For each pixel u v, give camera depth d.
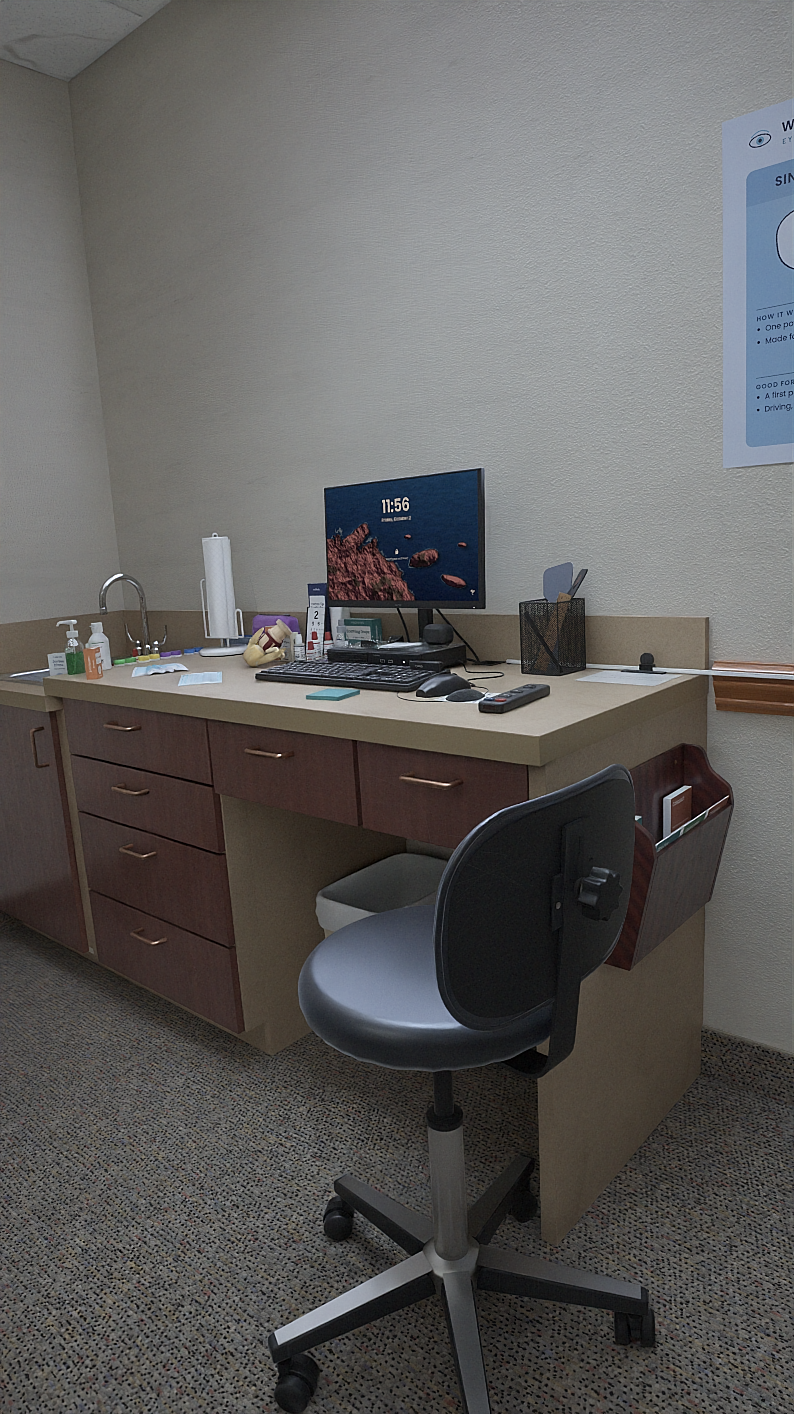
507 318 1.864
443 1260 1.253
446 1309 1.190
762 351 1.539
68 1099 1.913
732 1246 1.412
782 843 1.680
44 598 2.836
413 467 2.106
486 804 1.367
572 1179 1.459
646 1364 1.216
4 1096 1.935
